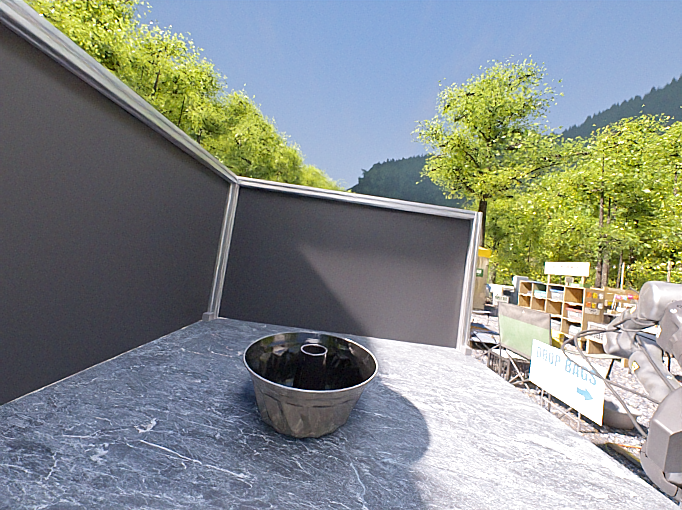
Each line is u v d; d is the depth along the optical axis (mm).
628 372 3429
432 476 322
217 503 252
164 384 441
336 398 329
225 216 875
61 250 386
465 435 416
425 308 913
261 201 912
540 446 414
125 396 395
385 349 793
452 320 914
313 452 334
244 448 325
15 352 347
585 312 4430
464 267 926
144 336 583
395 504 277
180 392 424
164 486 261
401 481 308
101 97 413
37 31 303
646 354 418
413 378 608
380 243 919
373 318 904
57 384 401
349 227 918
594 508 308
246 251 901
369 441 370
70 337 417
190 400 407
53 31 318
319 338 548
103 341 479
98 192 430
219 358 571
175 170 608
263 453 321
